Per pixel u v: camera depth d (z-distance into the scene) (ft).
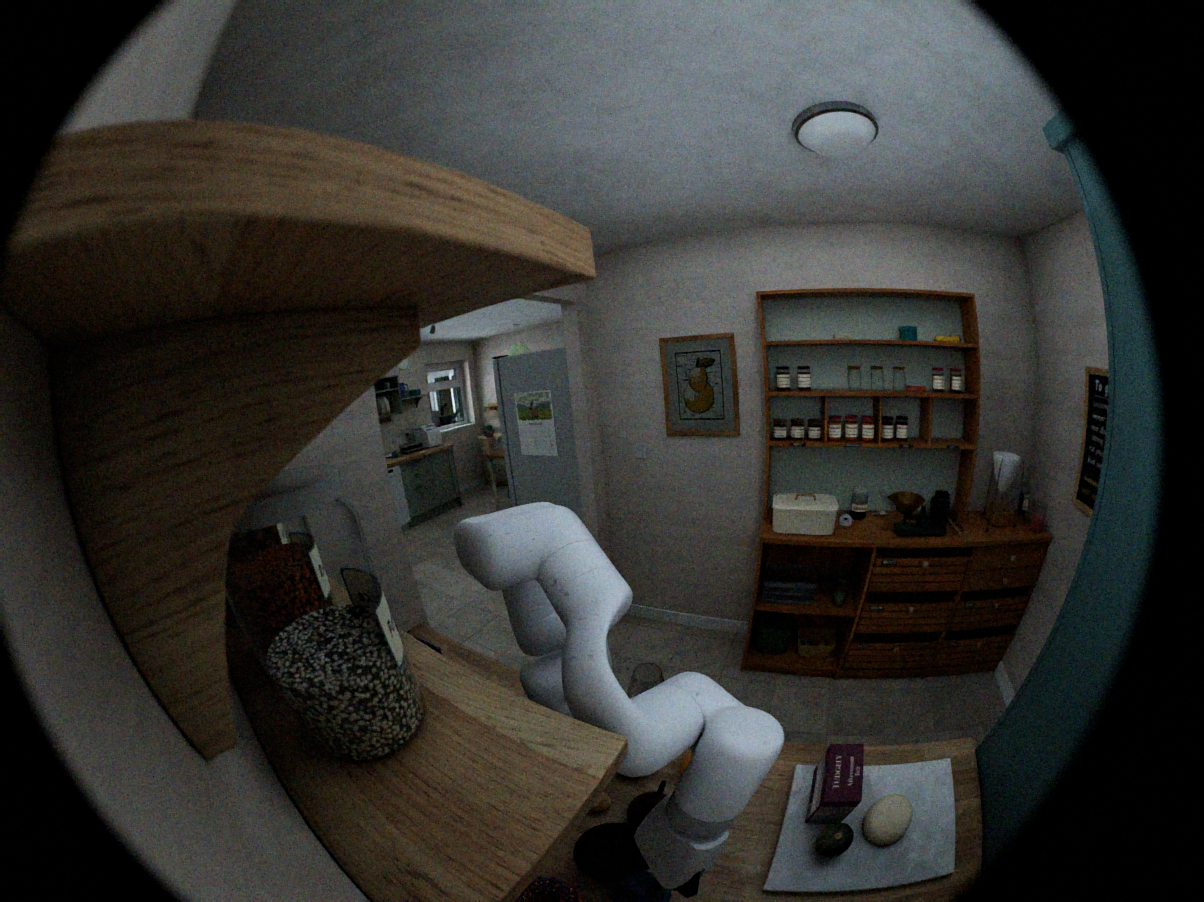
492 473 16.235
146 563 0.188
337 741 0.530
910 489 4.526
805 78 1.457
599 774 0.569
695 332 6.207
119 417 0.169
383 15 0.883
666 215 4.869
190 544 0.240
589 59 1.636
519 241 0.350
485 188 0.302
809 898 0.535
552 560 1.320
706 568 7.015
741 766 0.641
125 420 0.176
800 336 5.208
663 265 6.200
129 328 0.165
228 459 0.289
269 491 0.521
